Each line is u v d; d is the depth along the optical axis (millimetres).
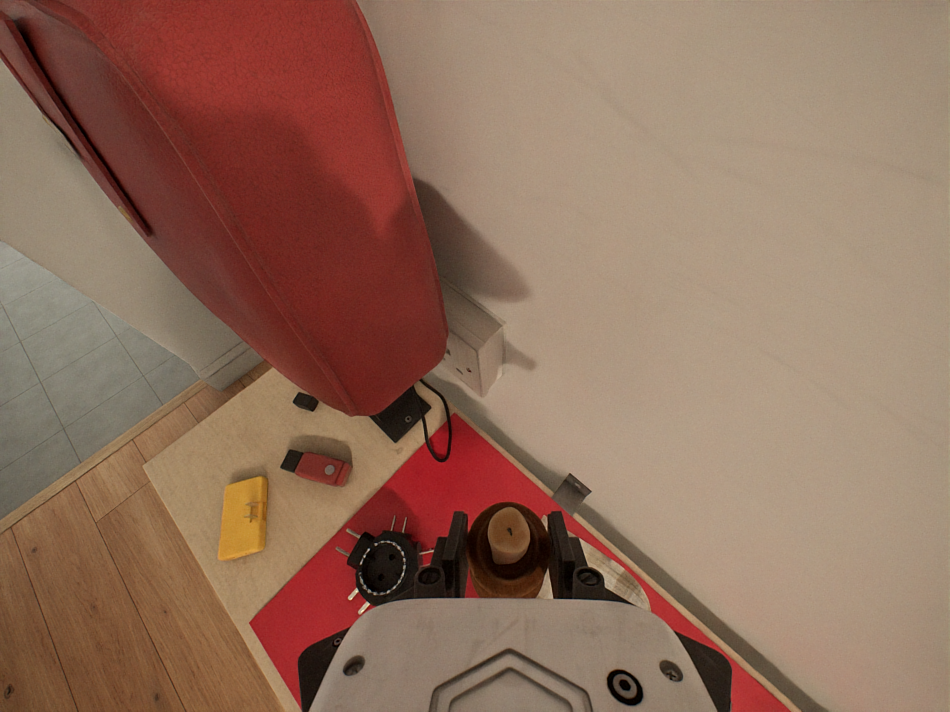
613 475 327
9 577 1147
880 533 160
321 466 424
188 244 139
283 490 432
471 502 420
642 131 118
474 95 155
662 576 428
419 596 135
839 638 243
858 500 156
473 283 268
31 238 855
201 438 467
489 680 90
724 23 89
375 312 174
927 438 120
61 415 1430
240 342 1431
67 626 1080
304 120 111
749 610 317
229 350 1413
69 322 1667
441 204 228
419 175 223
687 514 277
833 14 77
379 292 170
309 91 109
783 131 94
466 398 510
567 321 217
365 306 167
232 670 1021
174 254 160
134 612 1095
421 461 445
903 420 122
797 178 99
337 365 180
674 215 129
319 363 173
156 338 1188
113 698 995
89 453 1349
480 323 272
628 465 291
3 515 1243
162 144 101
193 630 1069
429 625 106
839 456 148
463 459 446
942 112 75
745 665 343
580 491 422
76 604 1107
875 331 110
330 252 139
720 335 149
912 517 144
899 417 122
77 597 1117
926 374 108
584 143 135
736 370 155
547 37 119
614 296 176
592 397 258
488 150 170
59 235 887
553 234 177
